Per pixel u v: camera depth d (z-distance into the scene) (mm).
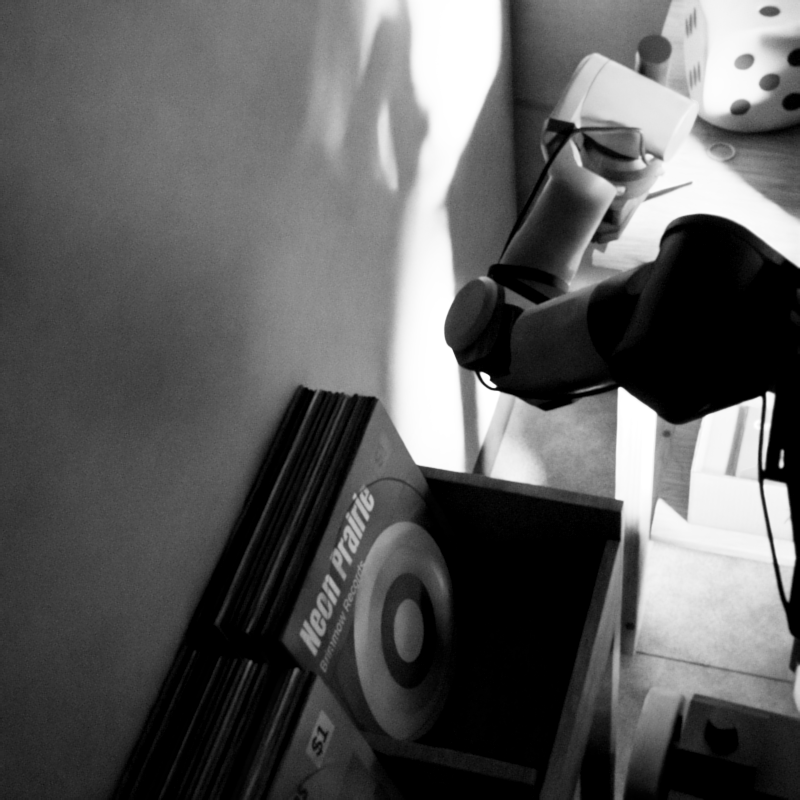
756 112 2027
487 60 2345
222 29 1385
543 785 1592
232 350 1530
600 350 1419
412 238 2098
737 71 1980
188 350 1425
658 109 1586
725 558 2675
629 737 2462
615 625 1876
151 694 1469
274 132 1546
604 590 1744
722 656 2548
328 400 1725
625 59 2440
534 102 2546
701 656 2550
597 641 1720
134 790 1423
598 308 1411
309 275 1716
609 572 1760
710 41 1966
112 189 1229
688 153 2040
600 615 1723
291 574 1567
